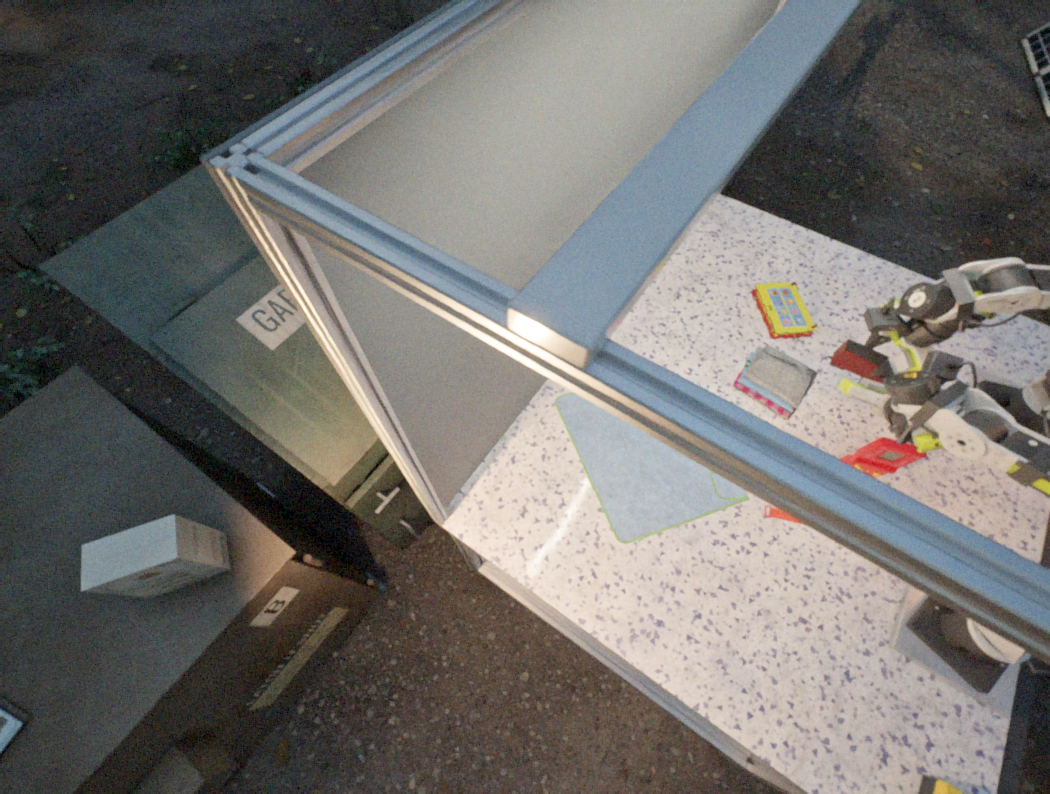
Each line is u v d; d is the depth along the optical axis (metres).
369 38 3.631
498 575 1.589
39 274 2.391
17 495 0.979
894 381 0.765
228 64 3.468
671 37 0.656
